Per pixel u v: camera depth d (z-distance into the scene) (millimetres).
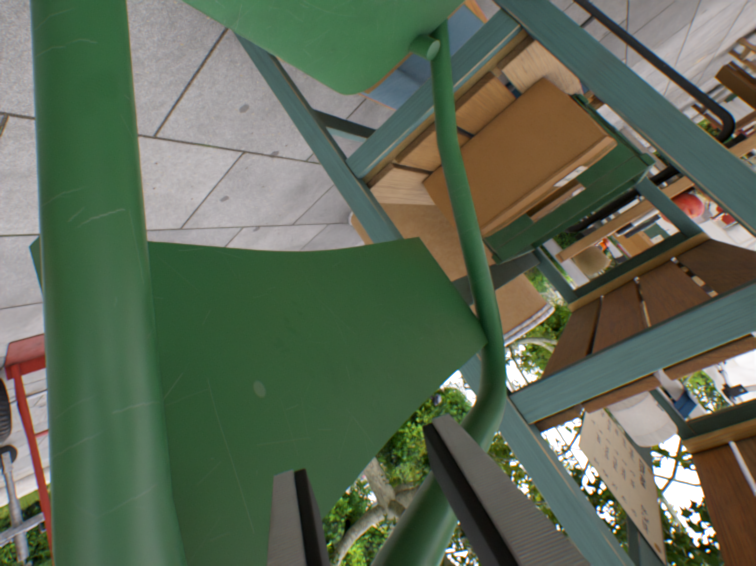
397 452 26593
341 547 8022
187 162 1150
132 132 99
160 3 738
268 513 129
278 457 148
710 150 368
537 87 580
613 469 564
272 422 157
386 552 165
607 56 413
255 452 141
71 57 92
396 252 377
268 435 151
